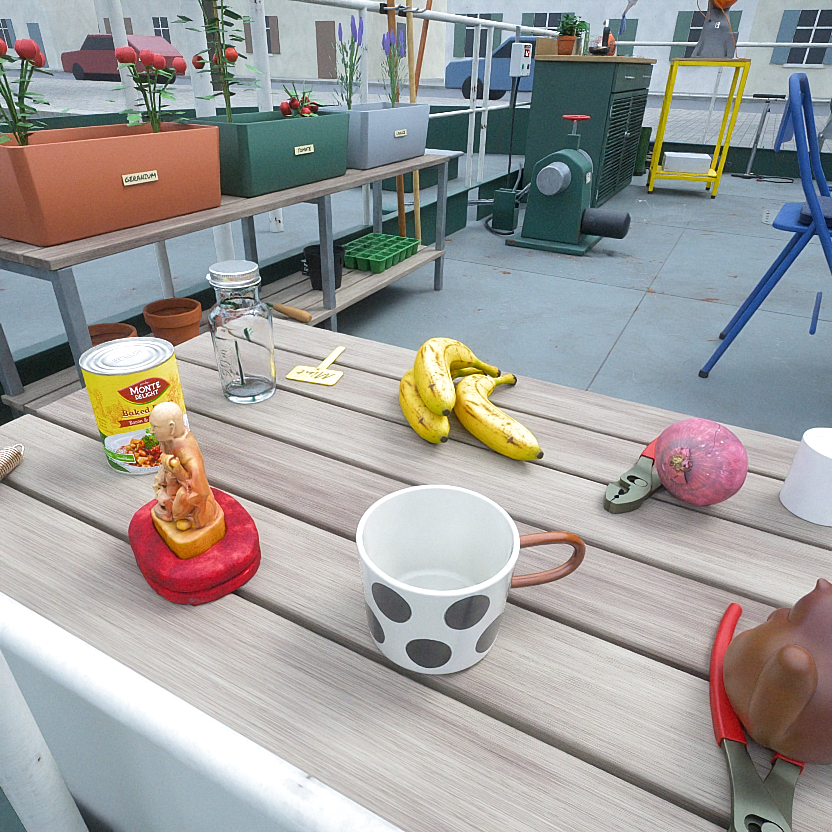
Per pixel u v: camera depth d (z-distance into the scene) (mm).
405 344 1971
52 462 559
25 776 366
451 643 353
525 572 450
